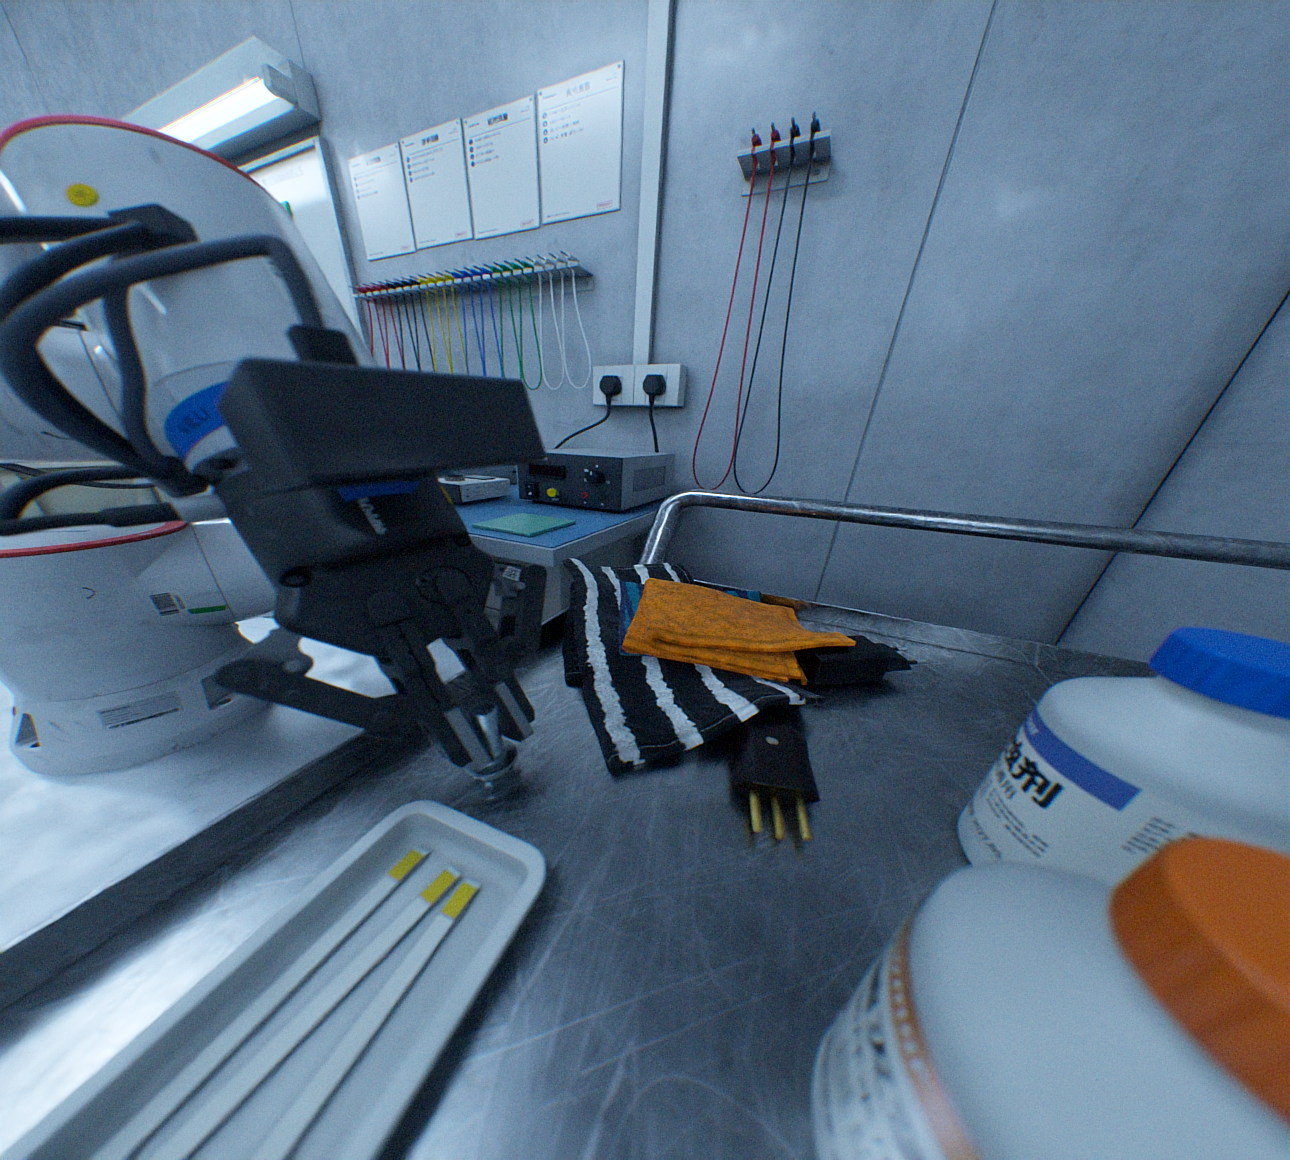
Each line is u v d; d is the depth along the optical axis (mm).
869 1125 73
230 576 304
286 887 143
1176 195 437
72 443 183
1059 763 127
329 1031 108
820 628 353
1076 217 471
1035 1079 51
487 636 179
